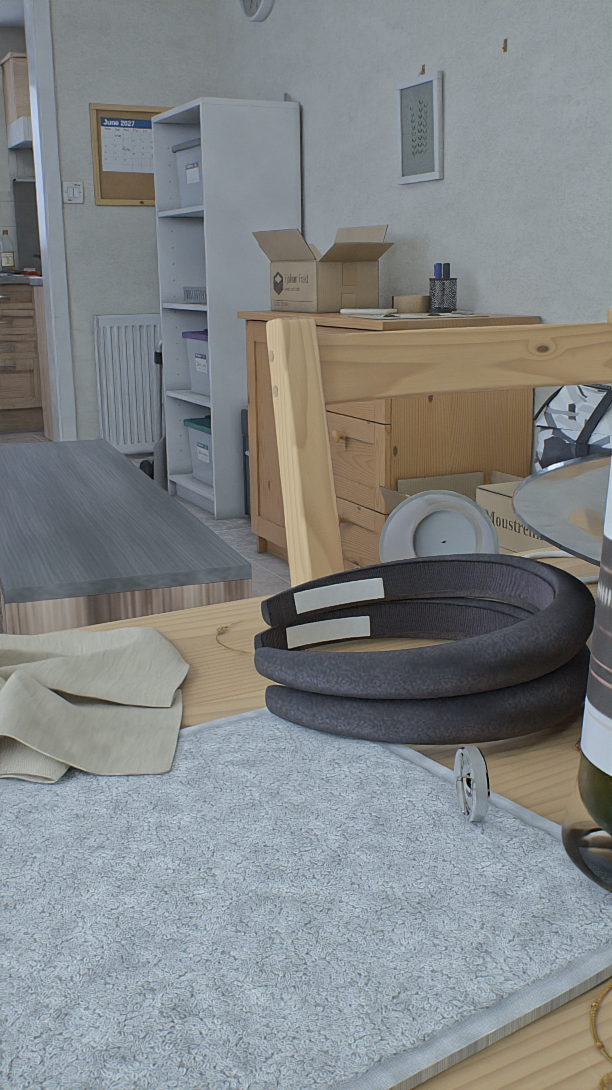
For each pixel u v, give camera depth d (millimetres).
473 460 2994
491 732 440
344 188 3897
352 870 354
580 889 341
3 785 415
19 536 1877
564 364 990
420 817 387
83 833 379
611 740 330
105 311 4802
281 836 375
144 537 1858
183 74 4734
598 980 301
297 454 844
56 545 1812
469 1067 272
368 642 581
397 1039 276
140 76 4659
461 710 436
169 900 339
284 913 331
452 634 577
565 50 2784
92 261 4734
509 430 3024
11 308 6499
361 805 397
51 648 574
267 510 3640
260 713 480
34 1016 287
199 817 389
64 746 428
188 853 365
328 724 447
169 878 351
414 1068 266
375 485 2937
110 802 400
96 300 4776
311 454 849
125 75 4632
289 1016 285
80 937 320
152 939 319
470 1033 278
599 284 2772
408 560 573
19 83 6503
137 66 4645
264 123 4048
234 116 3995
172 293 4598
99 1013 287
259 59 4401
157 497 2185
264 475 3628
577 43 2742
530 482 642
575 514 568
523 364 974
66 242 4671
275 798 402
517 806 394
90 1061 270
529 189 2976
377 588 573
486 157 3132
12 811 395
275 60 4272
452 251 3339
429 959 308
